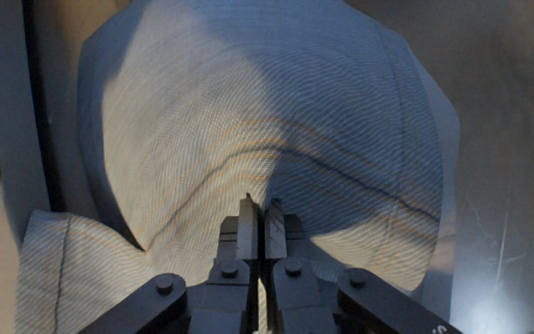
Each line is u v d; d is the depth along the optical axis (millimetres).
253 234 143
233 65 168
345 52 198
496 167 267
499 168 267
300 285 119
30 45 279
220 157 166
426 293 235
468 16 289
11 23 242
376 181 175
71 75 274
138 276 196
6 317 188
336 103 171
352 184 172
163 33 211
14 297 188
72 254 199
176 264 185
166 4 229
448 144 225
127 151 193
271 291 128
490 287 251
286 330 97
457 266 253
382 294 115
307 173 168
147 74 200
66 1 286
